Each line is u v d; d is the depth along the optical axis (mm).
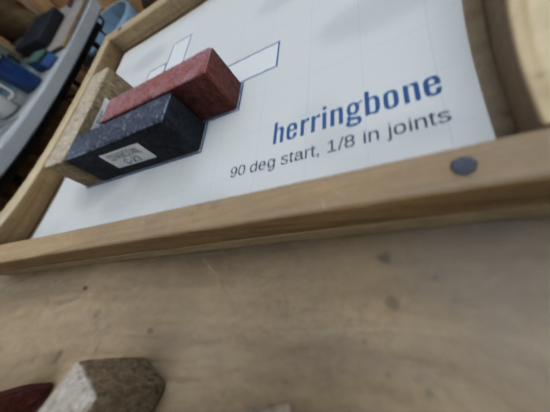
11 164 1040
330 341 136
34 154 1653
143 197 250
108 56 438
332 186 132
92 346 217
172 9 396
